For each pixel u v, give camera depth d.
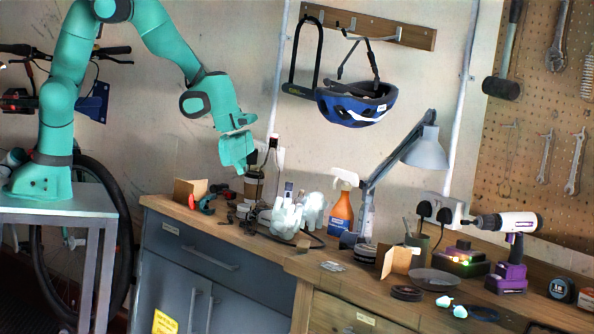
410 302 3.335
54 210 3.905
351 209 4.044
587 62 3.497
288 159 4.430
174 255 4.208
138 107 5.053
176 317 4.215
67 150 4.026
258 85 4.527
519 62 3.662
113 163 5.195
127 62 4.808
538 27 3.609
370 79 4.128
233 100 3.895
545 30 3.592
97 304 4.014
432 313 3.266
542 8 3.596
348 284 3.429
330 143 4.275
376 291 3.392
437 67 3.920
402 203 4.050
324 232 4.136
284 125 4.437
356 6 4.159
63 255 5.496
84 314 4.375
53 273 5.501
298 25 4.259
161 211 4.216
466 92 3.842
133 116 5.080
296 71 4.380
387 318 3.376
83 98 5.166
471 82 3.826
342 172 4.032
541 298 3.531
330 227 4.063
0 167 4.964
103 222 3.957
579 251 3.542
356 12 4.150
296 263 3.575
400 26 3.999
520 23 3.653
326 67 4.273
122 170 5.151
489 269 3.686
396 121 4.054
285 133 4.435
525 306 3.434
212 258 4.008
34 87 4.958
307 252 3.872
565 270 3.584
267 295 3.880
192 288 4.146
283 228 3.944
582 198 3.527
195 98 3.889
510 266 3.508
